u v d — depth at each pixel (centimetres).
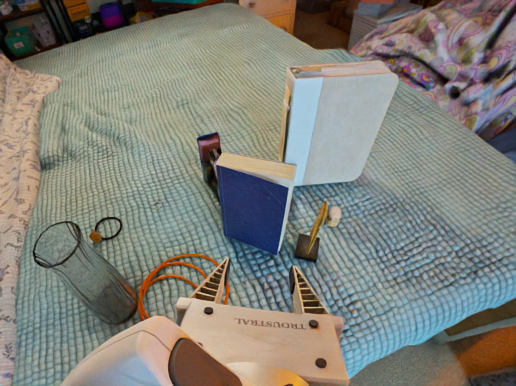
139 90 91.9
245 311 17.4
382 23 191.9
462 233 47.3
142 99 84.5
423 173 57.0
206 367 8.6
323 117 44.1
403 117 67.1
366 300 43.5
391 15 188.5
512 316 66.3
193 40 113.7
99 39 133.8
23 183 66.1
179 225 56.9
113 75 102.8
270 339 15.1
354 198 55.1
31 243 59.5
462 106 73.4
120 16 266.4
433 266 44.8
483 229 47.2
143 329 8.0
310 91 40.3
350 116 43.8
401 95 73.2
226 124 73.5
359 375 92.6
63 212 62.9
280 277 48.1
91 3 279.1
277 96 79.1
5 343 44.7
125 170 68.5
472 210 49.7
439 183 54.5
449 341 93.4
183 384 7.4
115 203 62.2
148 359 7.3
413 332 41.5
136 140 71.2
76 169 71.8
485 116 68.6
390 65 88.0
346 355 40.1
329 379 12.5
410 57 83.8
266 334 15.5
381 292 43.7
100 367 8.1
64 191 67.3
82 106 86.8
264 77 86.7
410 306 41.8
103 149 72.5
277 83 83.5
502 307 67.7
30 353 45.5
